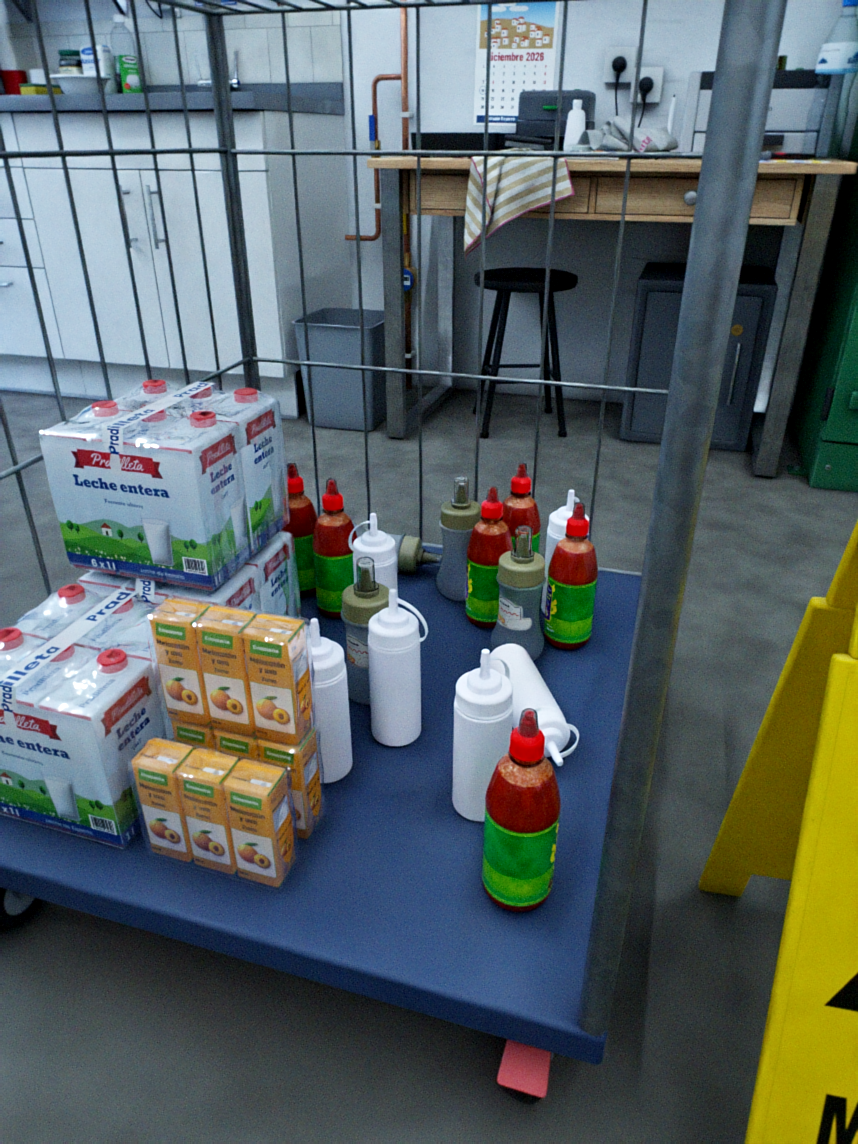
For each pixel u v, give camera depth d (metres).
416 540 1.278
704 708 1.263
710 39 2.196
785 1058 0.610
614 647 1.115
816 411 2.130
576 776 0.889
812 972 0.592
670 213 1.919
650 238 2.465
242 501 0.920
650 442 2.361
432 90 2.456
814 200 1.802
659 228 2.445
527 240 2.573
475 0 0.994
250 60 2.565
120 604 0.864
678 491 0.410
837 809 0.563
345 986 0.700
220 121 1.153
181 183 2.245
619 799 0.516
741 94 0.326
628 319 2.592
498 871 0.709
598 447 1.220
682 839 1.026
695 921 0.919
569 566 1.045
